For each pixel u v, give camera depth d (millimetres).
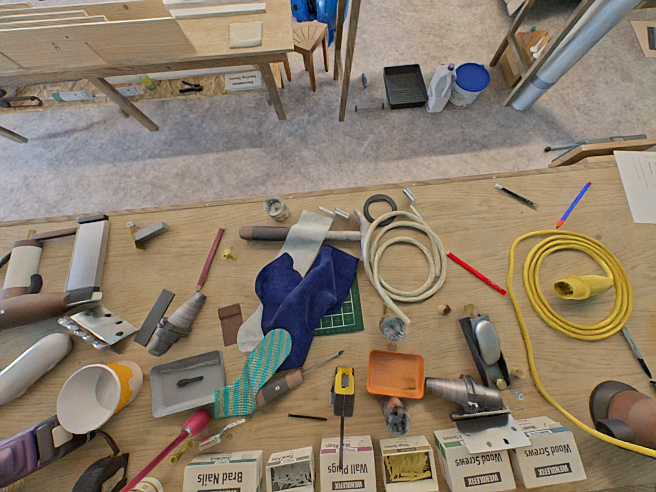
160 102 1643
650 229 516
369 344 458
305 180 1491
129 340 460
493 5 1876
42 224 520
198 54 1080
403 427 384
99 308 468
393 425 398
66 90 1389
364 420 426
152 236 505
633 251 504
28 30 931
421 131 1582
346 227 518
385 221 514
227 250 478
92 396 427
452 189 540
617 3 1027
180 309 437
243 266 496
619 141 575
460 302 478
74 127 1592
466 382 398
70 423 381
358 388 439
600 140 576
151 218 523
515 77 1607
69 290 456
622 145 569
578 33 1175
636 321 468
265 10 1135
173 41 1023
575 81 1686
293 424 425
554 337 461
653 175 547
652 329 464
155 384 432
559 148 651
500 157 1532
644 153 562
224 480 378
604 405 416
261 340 451
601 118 1607
